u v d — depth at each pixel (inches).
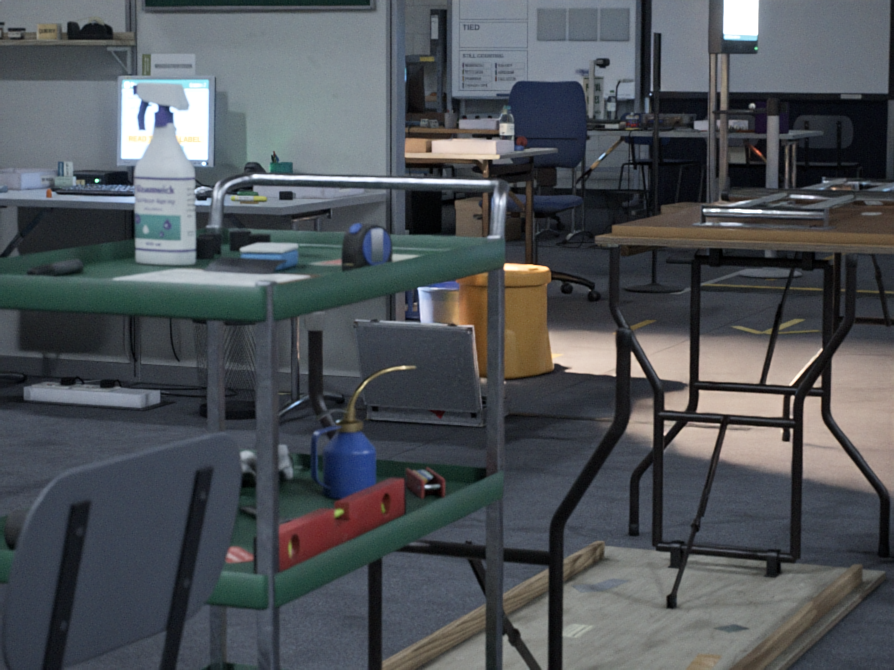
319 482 133.29
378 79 314.17
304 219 300.32
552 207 436.80
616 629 188.85
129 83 319.23
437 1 726.49
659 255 547.23
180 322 329.93
